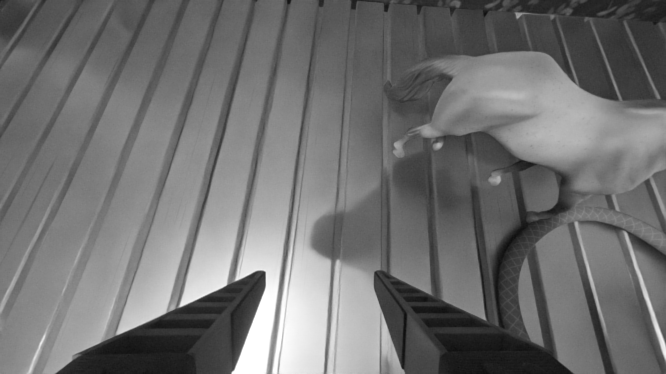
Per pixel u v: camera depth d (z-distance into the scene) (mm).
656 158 124
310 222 225
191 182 235
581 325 201
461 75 144
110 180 235
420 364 65
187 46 292
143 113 267
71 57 282
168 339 61
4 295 200
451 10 455
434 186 240
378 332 196
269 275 209
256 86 274
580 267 223
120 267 209
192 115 260
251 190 246
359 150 250
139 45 290
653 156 123
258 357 189
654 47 306
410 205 232
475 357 53
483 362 52
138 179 235
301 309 201
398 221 227
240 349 81
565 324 201
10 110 259
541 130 134
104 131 251
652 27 317
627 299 209
